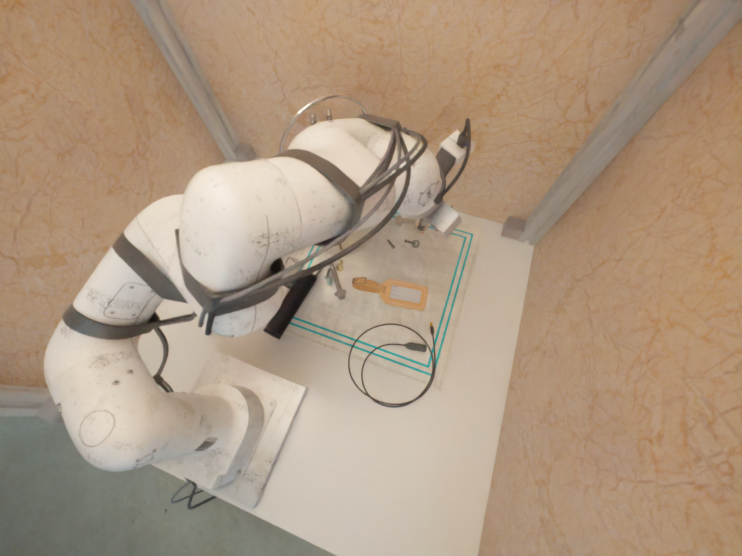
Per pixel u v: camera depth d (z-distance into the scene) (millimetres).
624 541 239
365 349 608
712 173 271
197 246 205
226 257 207
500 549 415
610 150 451
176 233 247
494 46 421
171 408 337
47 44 436
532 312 579
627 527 240
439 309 640
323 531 491
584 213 498
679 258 276
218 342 621
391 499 506
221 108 715
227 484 504
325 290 663
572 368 387
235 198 195
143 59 560
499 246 700
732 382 200
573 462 327
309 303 651
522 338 586
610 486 269
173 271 268
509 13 385
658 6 335
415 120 565
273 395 560
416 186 339
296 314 641
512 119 500
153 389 333
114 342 337
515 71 439
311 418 559
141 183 630
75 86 480
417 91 515
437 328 623
